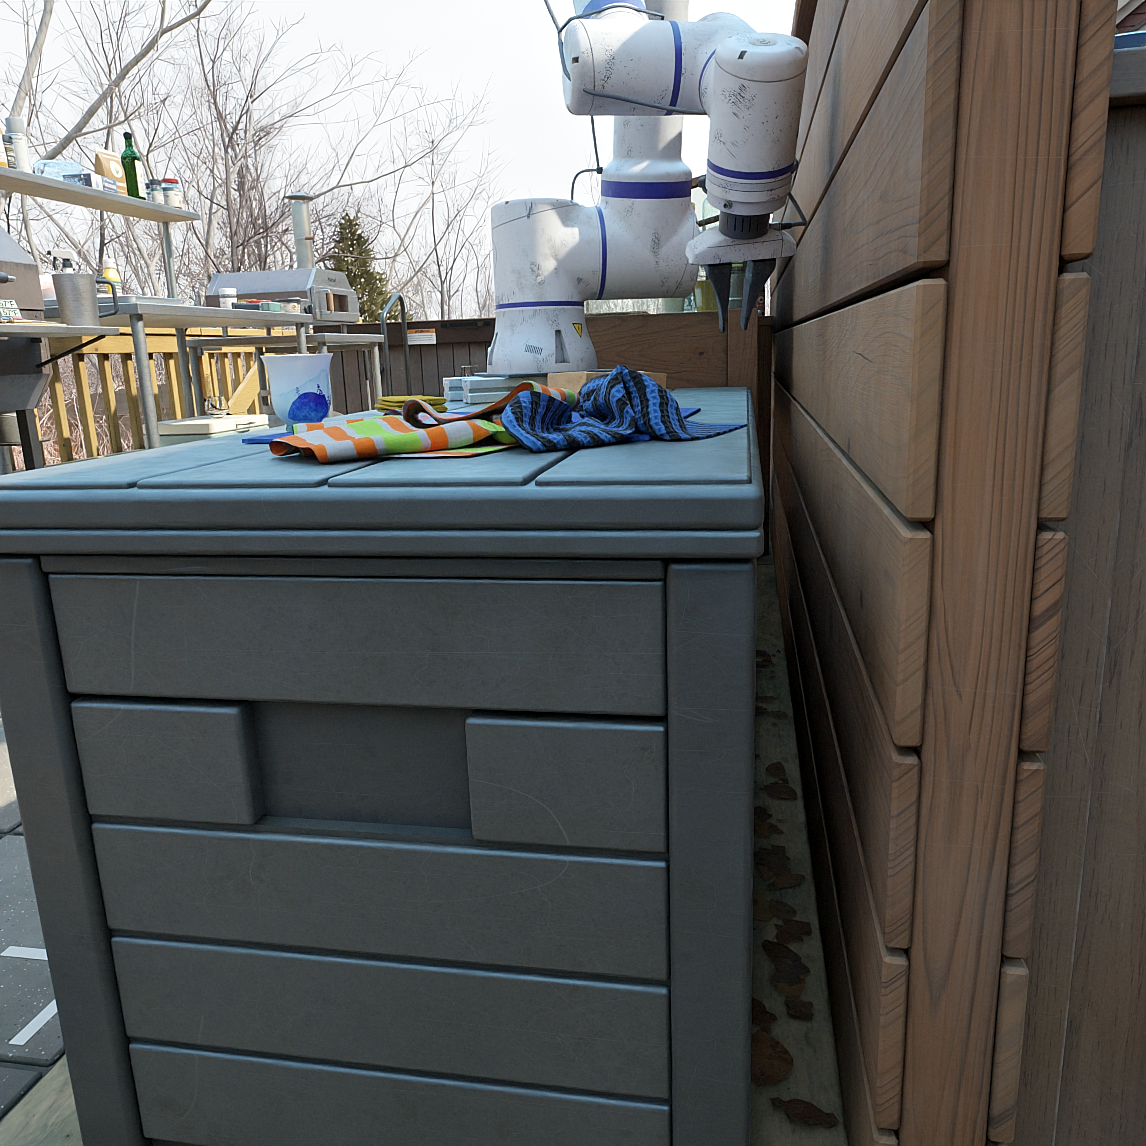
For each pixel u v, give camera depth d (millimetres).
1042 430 515
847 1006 806
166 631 697
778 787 1497
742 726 622
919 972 604
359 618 665
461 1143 760
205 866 742
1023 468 520
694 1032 685
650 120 1485
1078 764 603
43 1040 995
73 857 754
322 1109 779
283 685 689
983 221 495
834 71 1012
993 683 551
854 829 772
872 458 680
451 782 705
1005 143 484
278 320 3599
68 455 4013
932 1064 617
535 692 653
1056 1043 651
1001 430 517
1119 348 541
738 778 631
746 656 611
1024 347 505
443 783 707
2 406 2564
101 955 776
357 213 24001
